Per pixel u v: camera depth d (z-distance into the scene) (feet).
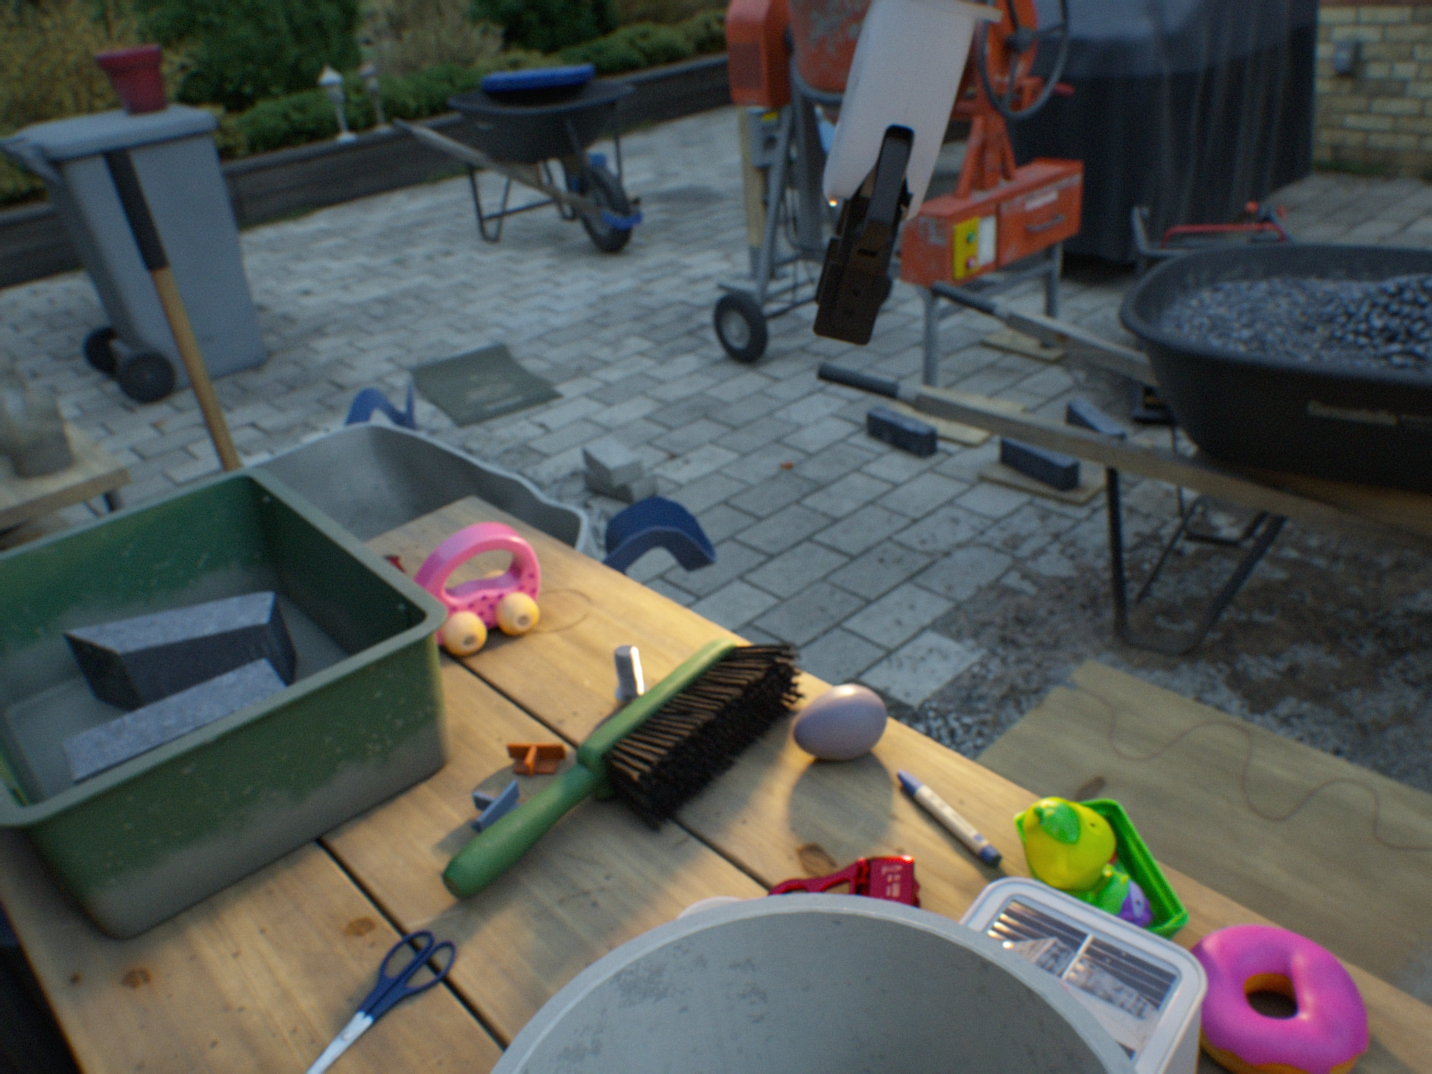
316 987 2.521
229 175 20.869
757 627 8.223
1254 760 6.500
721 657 3.177
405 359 14.058
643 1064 1.612
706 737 2.953
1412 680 6.976
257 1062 2.367
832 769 2.971
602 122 16.876
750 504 9.860
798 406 11.622
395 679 2.873
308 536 3.505
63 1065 4.816
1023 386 11.466
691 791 2.904
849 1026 1.673
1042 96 10.225
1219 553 8.428
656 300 15.132
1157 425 10.424
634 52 29.000
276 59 26.073
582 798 2.855
